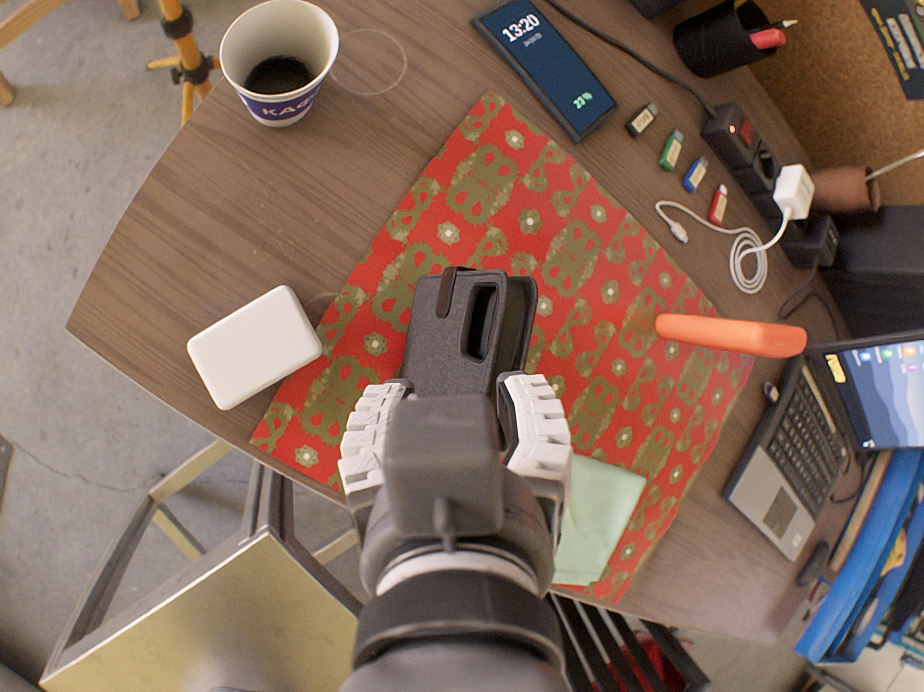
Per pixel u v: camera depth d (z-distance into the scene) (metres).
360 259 0.356
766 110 0.506
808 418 0.577
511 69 0.376
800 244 0.500
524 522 0.105
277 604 0.373
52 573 0.843
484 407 0.102
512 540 0.104
